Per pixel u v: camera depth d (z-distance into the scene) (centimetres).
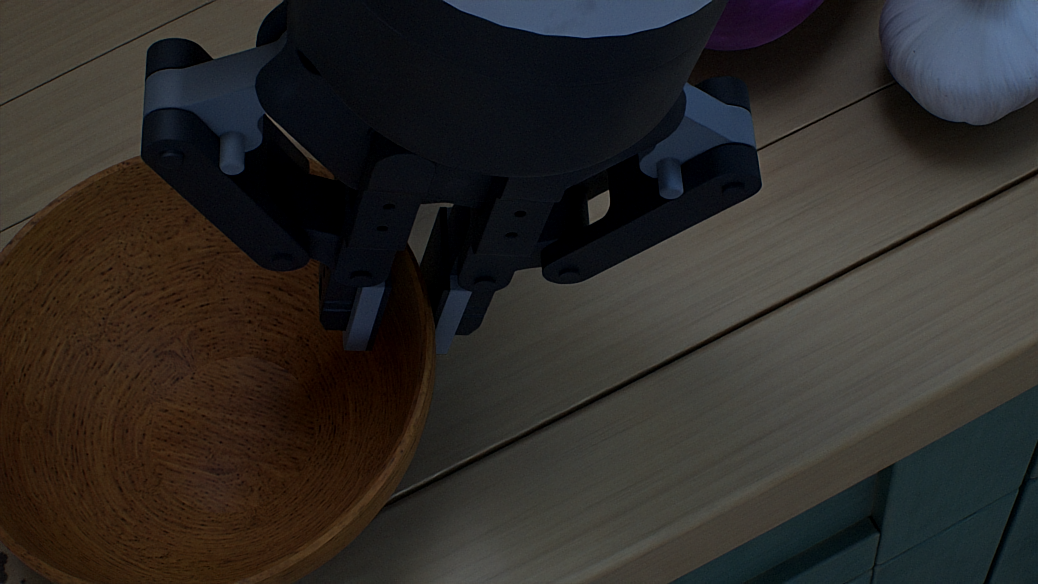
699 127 35.2
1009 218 45.2
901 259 45.0
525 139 29.0
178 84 33.5
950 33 42.7
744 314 44.8
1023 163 45.9
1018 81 43.0
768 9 44.4
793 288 45.0
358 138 33.6
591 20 26.1
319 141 33.6
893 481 53.4
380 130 29.9
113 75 51.0
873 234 45.5
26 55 51.8
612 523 42.6
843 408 43.3
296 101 32.3
